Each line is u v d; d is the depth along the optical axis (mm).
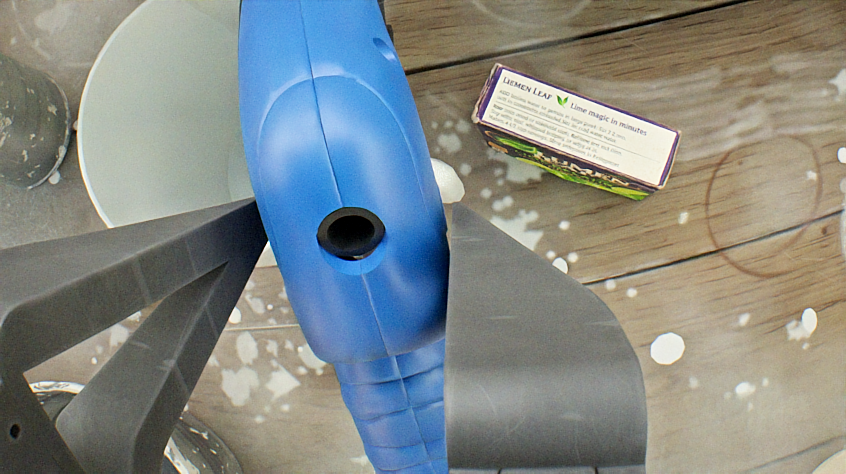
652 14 372
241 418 325
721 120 345
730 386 293
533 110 291
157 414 95
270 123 110
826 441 273
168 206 295
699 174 337
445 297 117
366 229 112
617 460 54
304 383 329
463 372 61
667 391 299
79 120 254
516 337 68
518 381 59
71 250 93
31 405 67
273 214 109
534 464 55
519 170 353
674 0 372
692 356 303
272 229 112
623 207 338
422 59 384
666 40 365
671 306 315
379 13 144
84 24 429
